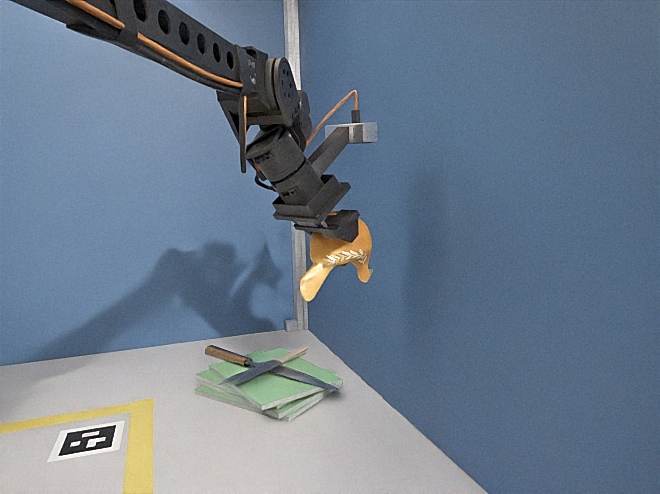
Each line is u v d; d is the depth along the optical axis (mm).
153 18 326
